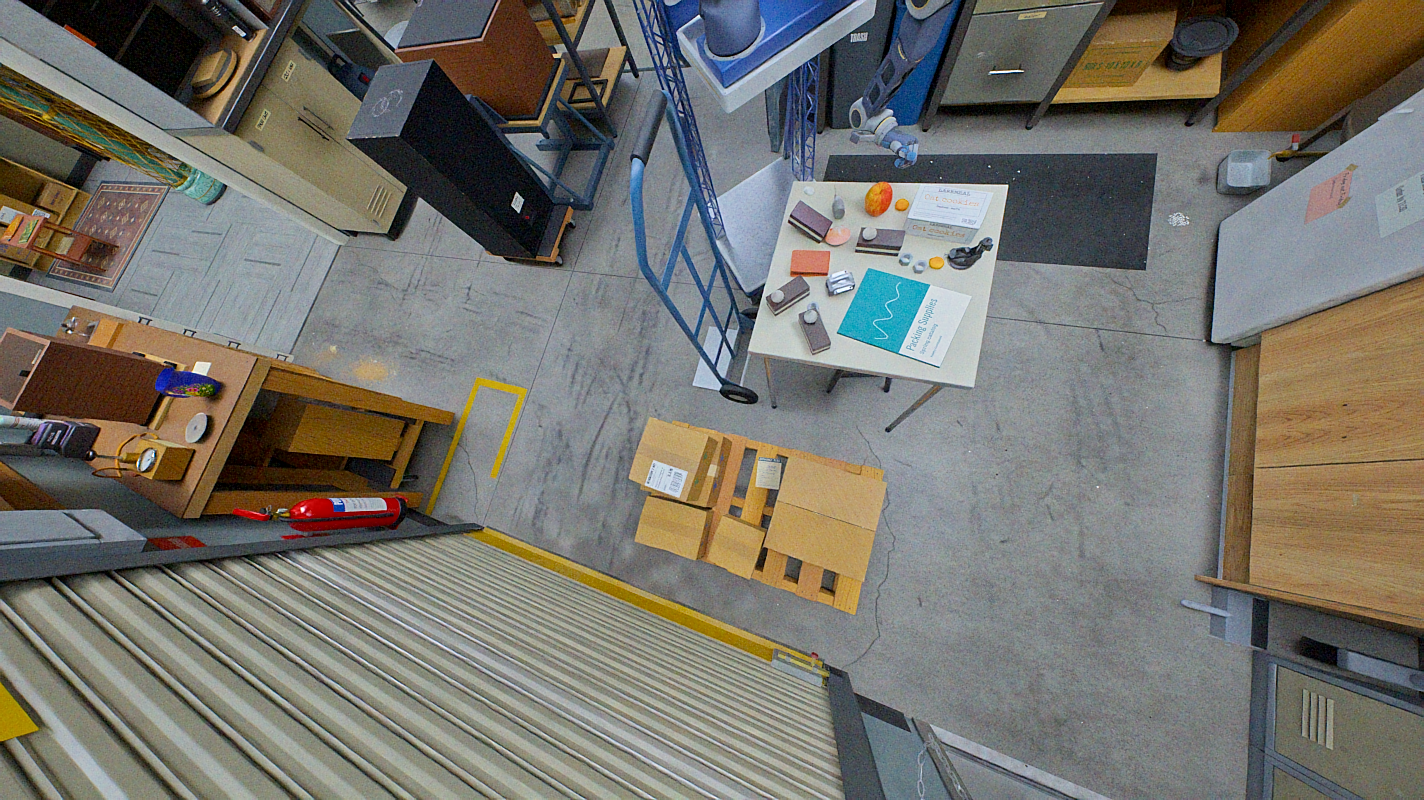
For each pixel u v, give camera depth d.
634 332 1.989
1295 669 1.041
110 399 1.335
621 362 1.969
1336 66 1.226
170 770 0.541
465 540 1.772
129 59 1.811
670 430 1.306
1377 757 0.875
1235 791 1.095
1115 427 1.358
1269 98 1.344
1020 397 1.457
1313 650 1.060
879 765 1.035
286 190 2.342
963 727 1.286
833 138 1.931
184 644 0.758
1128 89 1.471
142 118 1.954
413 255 2.605
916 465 1.500
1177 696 1.168
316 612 0.965
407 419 2.070
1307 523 0.981
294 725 0.653
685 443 1.281
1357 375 0.952
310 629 0.906
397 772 0.629
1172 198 1.471
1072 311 1.475
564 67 1.845
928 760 1.117
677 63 1.055
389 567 1.304
